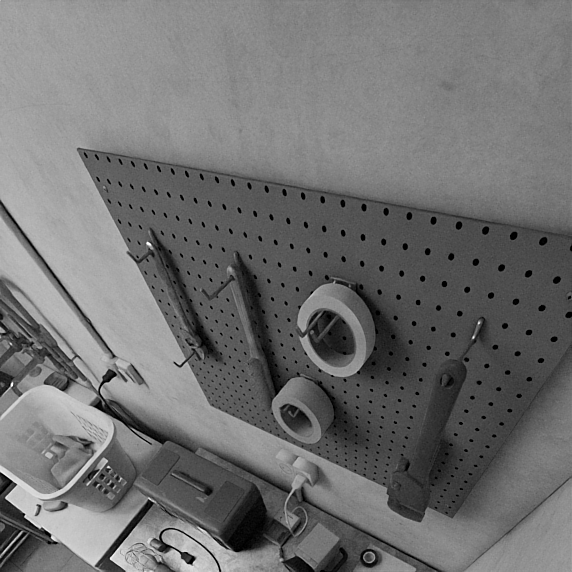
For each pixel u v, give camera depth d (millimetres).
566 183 270
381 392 541
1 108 522
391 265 374
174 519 1253
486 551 807
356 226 362
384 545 1098
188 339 685
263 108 340
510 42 233
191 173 415
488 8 227
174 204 466
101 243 658
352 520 1120
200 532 1218
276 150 364
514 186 288
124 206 519
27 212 709
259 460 1140
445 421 421
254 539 1176
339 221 367
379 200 349
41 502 1378
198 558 1184
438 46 250
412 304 397
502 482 587
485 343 387
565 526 417
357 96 296
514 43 232
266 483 1245
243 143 376
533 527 545
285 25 285
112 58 379
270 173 386
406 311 408
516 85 246
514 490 587
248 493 1035
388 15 251
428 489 574
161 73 364
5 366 1895
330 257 405
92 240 666
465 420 494
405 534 981
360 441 684
